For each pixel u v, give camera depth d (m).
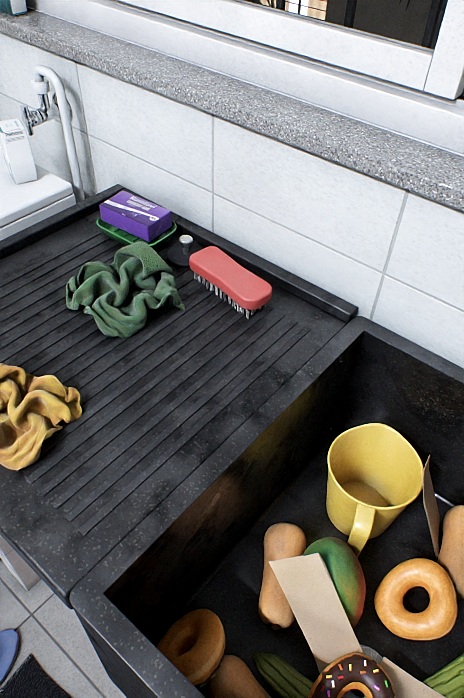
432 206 0.615
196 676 0.589
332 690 0.590
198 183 0.849
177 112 0.795
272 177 0.745
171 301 0.791
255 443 0.627
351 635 0.633
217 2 0.739
